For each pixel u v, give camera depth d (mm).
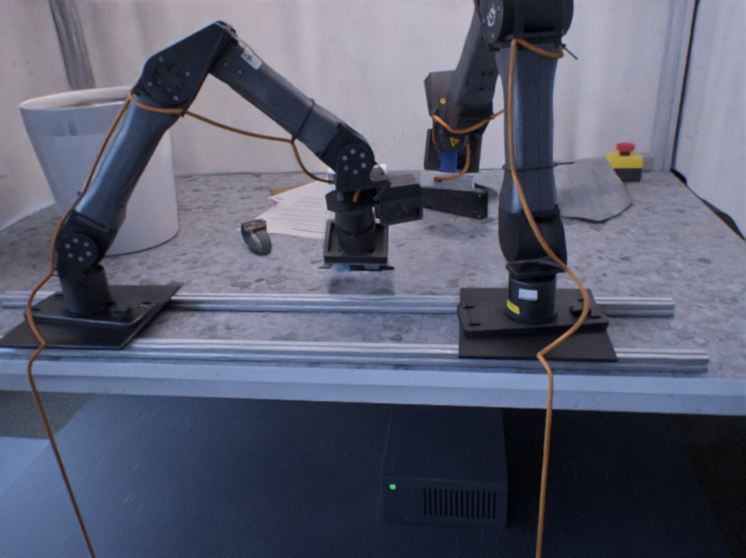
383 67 1518
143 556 1170
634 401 766
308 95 1561
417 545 1159
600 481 1279
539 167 741
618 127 1507
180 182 1629
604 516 1197
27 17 1442
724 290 924
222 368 813
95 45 1588
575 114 1515
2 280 1105
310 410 1548
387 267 974
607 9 1398
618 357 745
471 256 1089
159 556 1168
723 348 785
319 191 1473
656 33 1409
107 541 1207
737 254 1037
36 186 1472
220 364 815
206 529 1221
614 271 1003
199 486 1329
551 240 768
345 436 1451
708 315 861
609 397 769
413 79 1516
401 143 1591
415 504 1187
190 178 1659
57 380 872
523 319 793
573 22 1424
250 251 1166
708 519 1177
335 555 1148
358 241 922
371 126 1581
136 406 1603
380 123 1578
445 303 899
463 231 1200
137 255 1179
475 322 805
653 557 1108
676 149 1478
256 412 1553
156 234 1205
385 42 1493
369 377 790
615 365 751
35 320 898
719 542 1129
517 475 1308
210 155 1671
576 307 808
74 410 1991
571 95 1494
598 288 952
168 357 832
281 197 1448
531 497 1250
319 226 1260
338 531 1199
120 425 1535
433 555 1136
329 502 1267
